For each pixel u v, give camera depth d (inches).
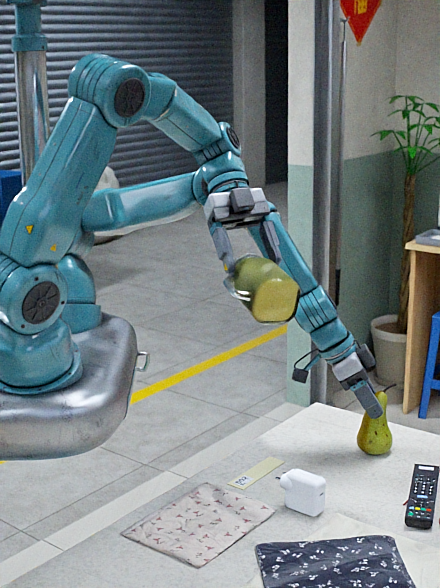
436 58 143.45
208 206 54.54
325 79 128.50
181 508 54.89
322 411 70.07
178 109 50.48
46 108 52.86
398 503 55.41
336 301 141.25
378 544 50.03
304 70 128.64
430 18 142.34
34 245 46.06
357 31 135.85
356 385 59.99
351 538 50.69
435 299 141.46
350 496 56.47
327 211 133.83
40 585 46.85
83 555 49.89
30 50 51.12
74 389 50.30
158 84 48.59
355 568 47.65
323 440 64.82
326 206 133.73
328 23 125.88
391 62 146.71
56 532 106.06
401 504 55.27
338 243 138.87
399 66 148.08
